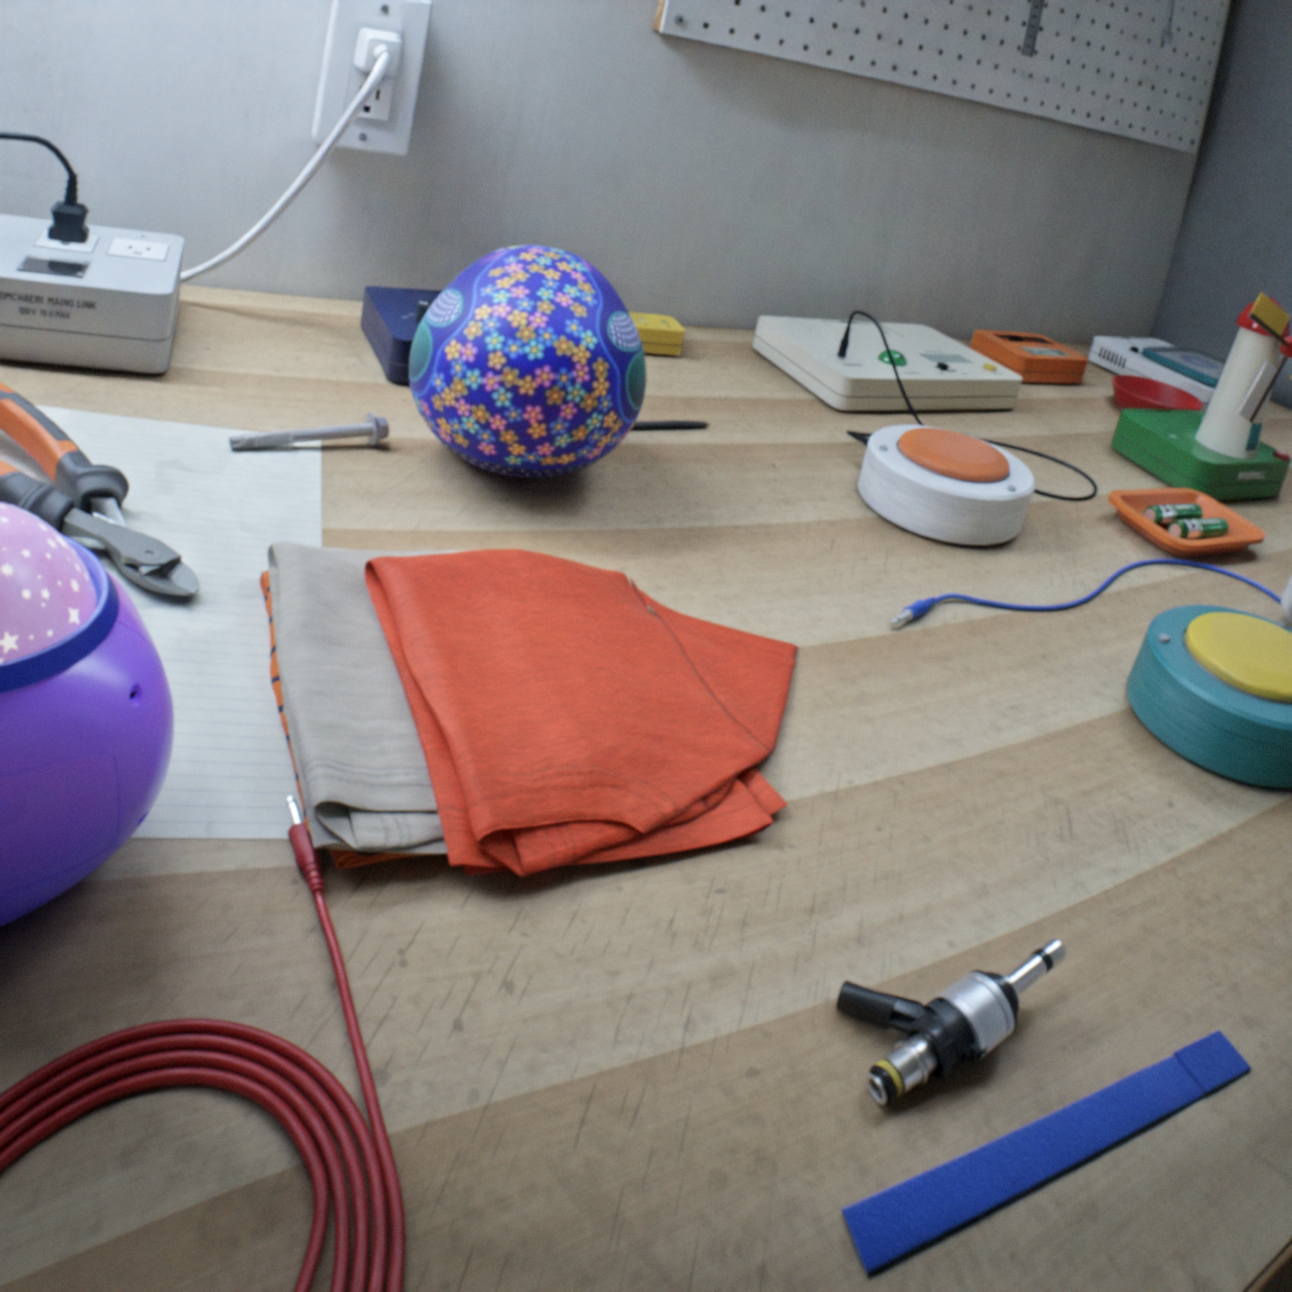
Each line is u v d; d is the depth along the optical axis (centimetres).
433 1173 17.1
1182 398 94.0
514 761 28.5
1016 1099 20.9
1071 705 40.9
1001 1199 18.5
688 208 89.6
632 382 52.0
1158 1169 19.7
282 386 58.1
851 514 58.4
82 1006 18.6
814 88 92.8
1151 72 110.0
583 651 35.6
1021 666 43.9
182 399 52.5
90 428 45.9
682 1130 19.0
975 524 55.9
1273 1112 21.4
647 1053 20.9
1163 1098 21.3
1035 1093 21.2
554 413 48.6
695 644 40.4
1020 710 40.1
